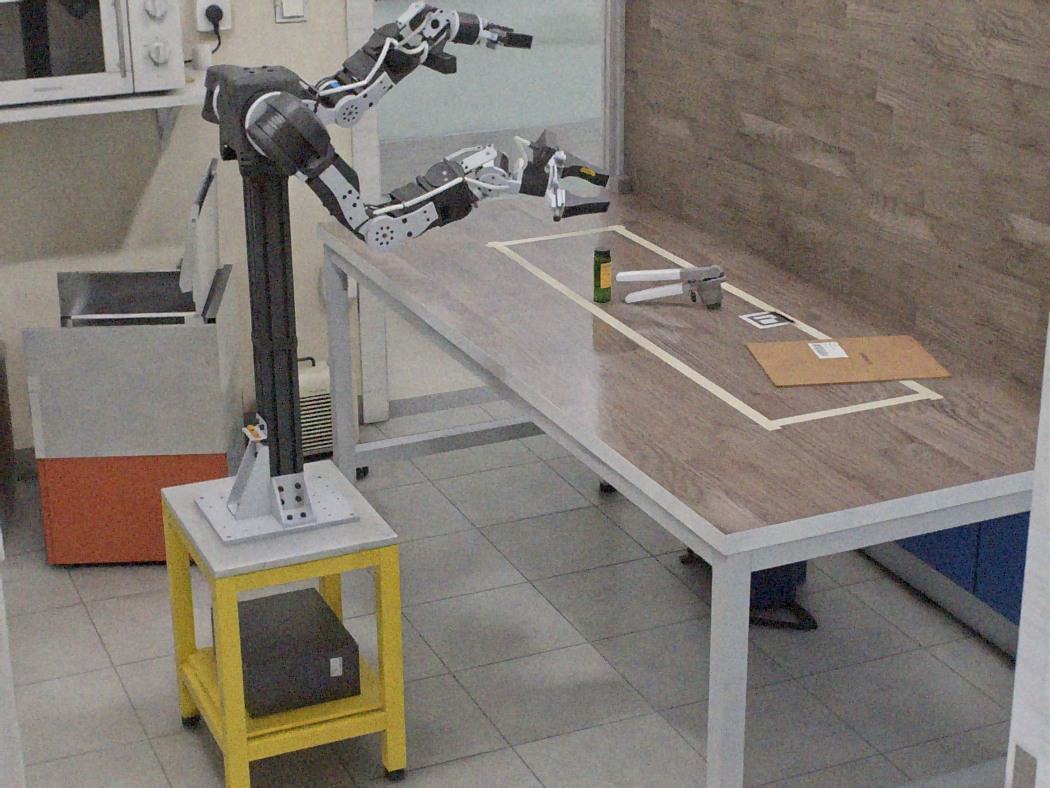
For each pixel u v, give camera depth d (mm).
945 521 2733
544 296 3548
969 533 3751
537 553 4212
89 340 3969
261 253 3083
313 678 3273
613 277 3656
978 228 3115
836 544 2661
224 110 3030
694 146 3949
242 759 3199
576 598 4005
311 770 3384
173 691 3652
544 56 6277
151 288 4352
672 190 4068
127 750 3452
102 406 4023
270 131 2857
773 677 3683
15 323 4497
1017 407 2994
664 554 4204
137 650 3807
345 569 3164
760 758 3409
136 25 3990
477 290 3586
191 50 4456
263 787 3334
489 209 4128
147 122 4469
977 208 3109
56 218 4455
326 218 4730
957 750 3429
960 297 3189
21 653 3799
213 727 3272
